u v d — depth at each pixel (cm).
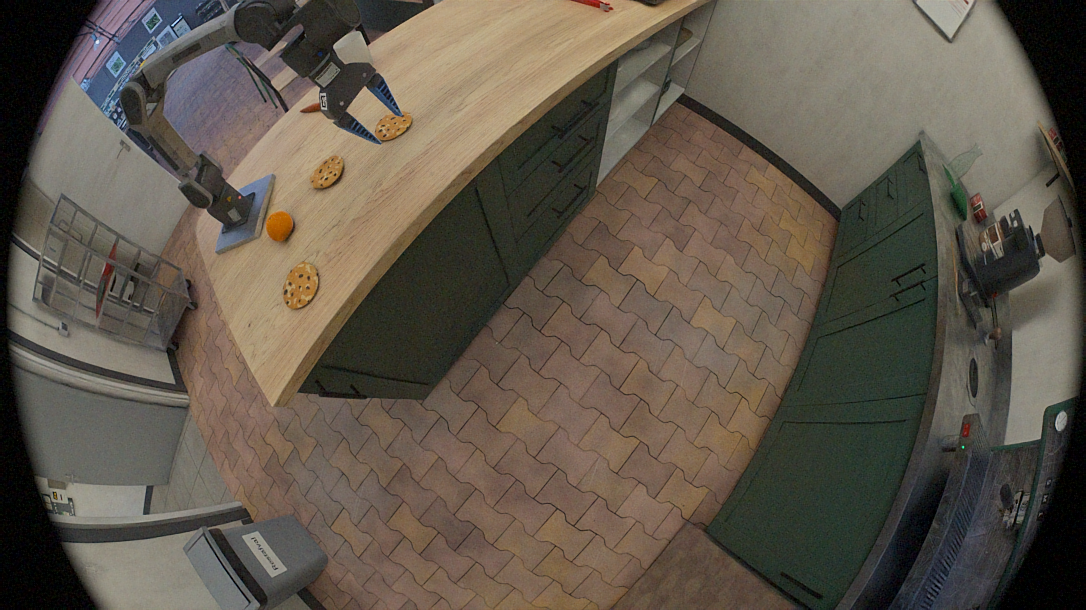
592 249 145.1
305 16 20.6
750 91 133.3
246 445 118.7
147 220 130.6
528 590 103.7
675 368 129.5
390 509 113.8
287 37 251.5
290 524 102.4
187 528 61.1
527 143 69.4
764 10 89.0
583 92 73.2
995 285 33.9
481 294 104.1
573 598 102.2
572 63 59.8
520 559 108.2
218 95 231.2
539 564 107.5
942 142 59.2
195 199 36.1
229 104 214.9
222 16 14.8
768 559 61.5
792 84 111.4
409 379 94.5
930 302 51.7
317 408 125.9
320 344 45.1
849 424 67.9
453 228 67.2
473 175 54.8
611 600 101.2
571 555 108.5
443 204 53.0
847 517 47.3
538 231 112.3
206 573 44.5
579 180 111.5
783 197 154.1
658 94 129.2
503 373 130.4
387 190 50.8
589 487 116.9
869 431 58.0
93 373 46.1
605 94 81.9
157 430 94.8
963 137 45.4
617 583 103.7
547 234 122.4
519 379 129.7
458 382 129.6
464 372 130.7
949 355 38.7
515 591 103.5
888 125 82.7
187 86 290.2
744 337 132.2
